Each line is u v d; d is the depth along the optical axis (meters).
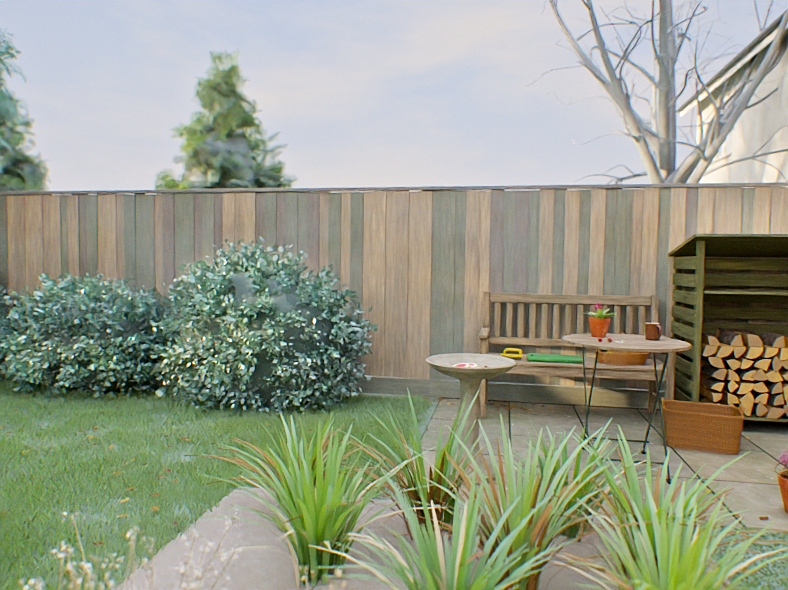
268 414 4.375
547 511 2.016
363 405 4.591
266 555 2.187
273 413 4.315
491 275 4.916
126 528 2.474
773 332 4.453
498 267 4.902
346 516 2.098
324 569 1.986
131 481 2.977
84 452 3.403
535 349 4.887
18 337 4.727
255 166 10.814
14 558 2.217
